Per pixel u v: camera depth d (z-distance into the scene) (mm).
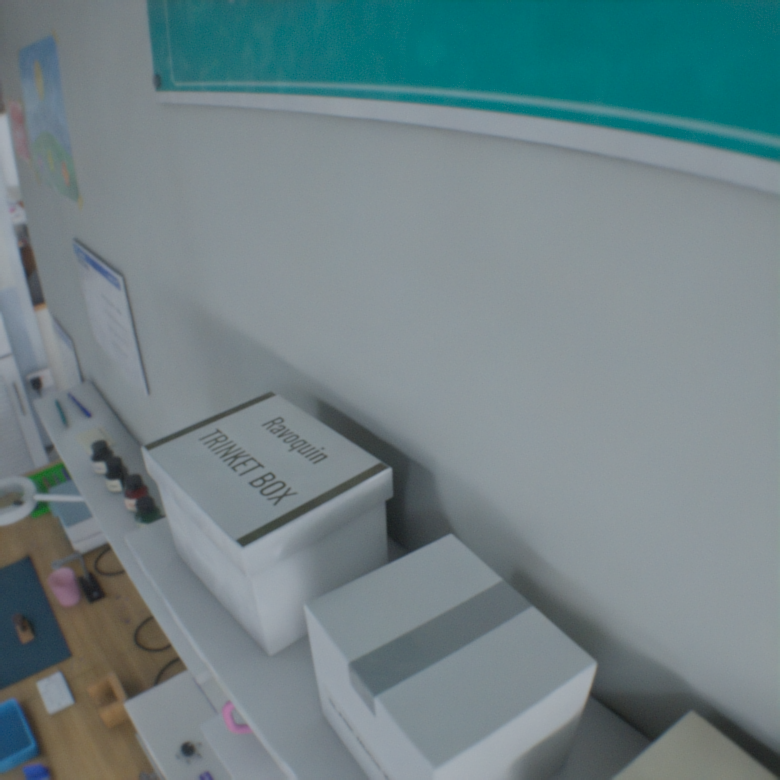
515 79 284
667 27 217
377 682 303
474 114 312
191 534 475
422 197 377
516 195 321
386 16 331
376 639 326
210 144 572
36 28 993
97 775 1069
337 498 424
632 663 370
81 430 1333
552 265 320
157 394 1026
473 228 354
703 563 305
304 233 495
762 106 202
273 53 428
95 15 719
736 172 221
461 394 414
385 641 324
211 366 768
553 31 257
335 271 479
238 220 578
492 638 323
